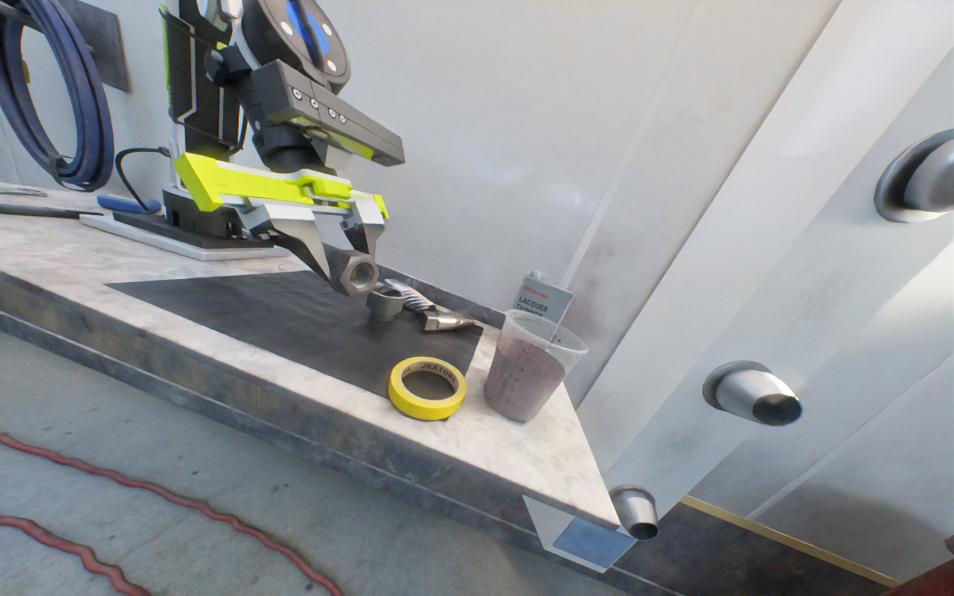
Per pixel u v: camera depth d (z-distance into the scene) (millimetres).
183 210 377
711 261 436
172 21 270
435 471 825
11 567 500
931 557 647
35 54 574
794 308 376
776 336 393
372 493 868
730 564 759
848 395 545
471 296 605
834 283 357
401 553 743
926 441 551
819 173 340
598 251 527
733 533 717
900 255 335
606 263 532
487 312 583
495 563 806
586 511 203
